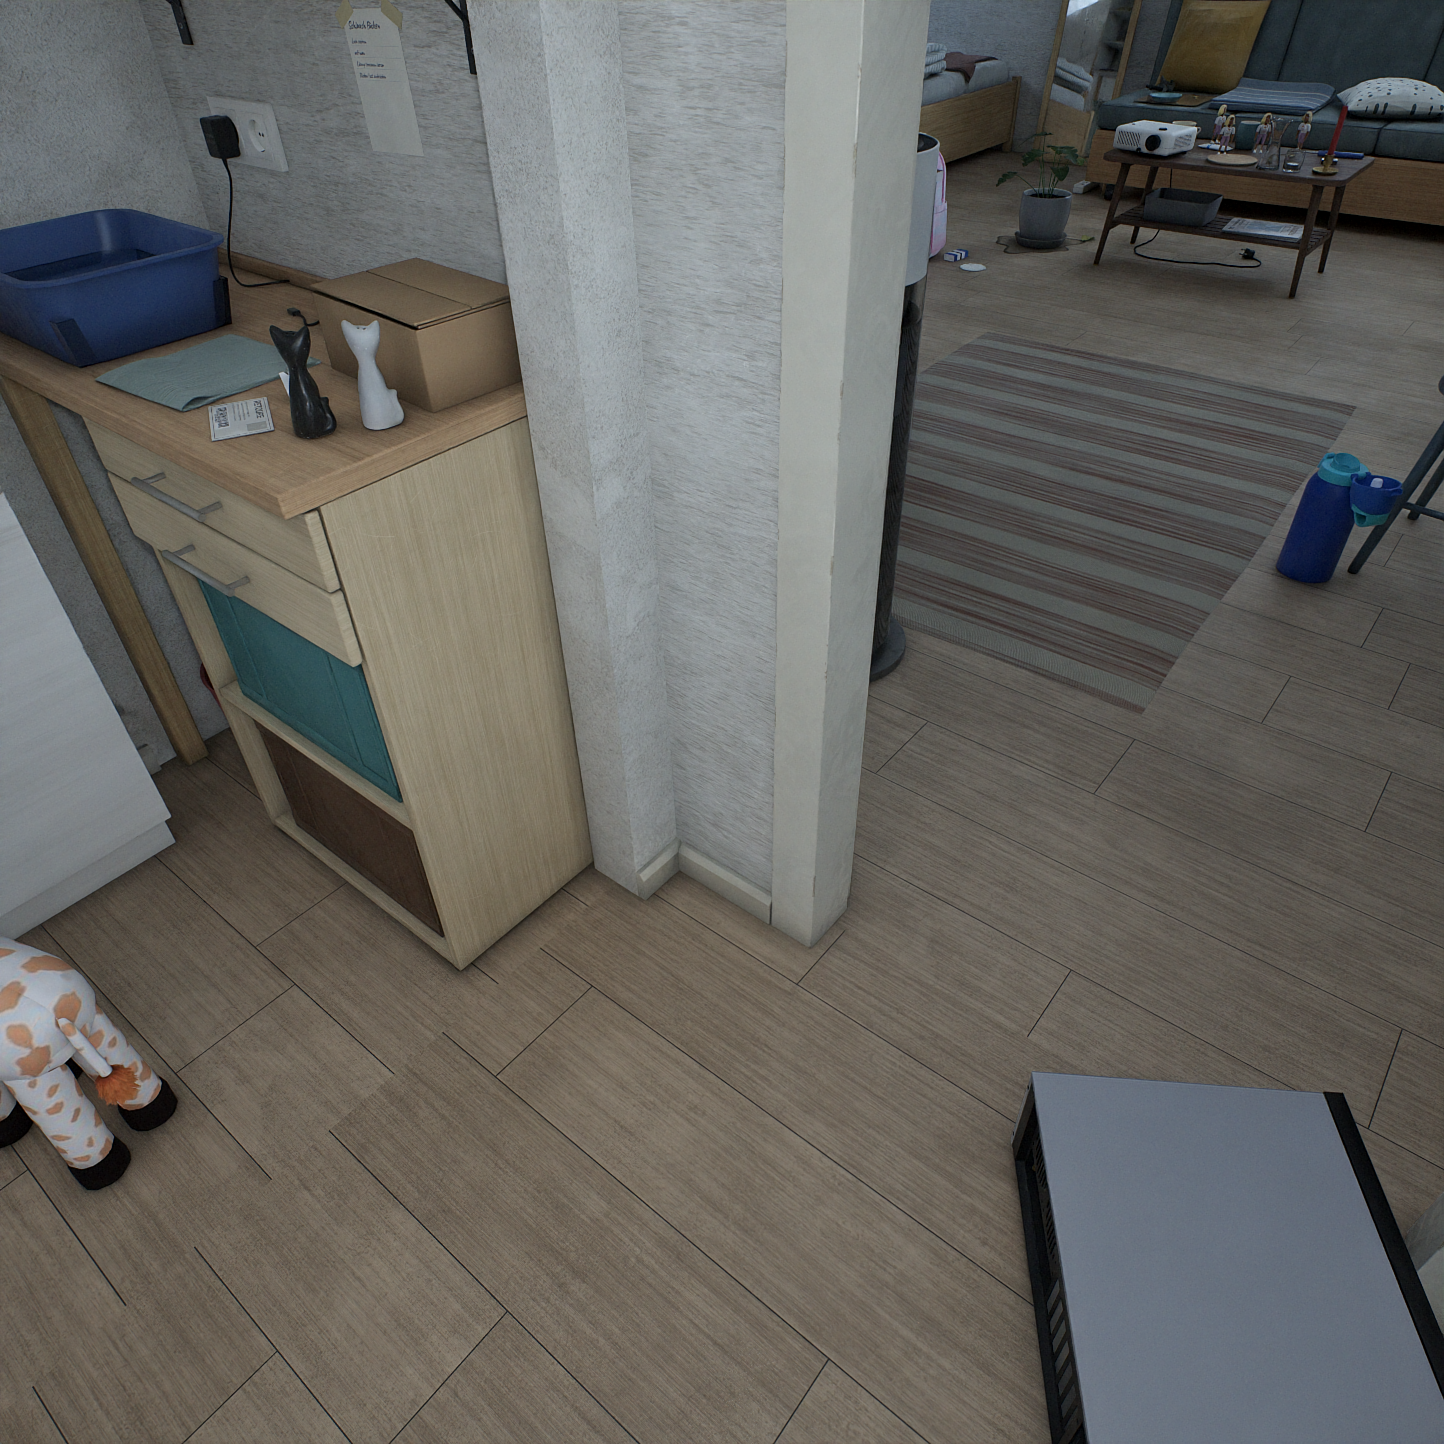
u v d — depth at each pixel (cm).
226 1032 147.7
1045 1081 120.6
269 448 108.3
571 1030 146.6
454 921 147.7
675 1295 118.6
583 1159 131.6
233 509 114.2
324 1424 109.4
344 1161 132.1
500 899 154.4
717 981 152.6
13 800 147.0
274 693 148.7
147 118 151.0
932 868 169.1
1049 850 171.6
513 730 141.3
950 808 179.9
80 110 144.3
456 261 129.4
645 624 138.0
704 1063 142.0
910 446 295.1
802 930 155.5
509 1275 120.7
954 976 152.3
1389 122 445.1
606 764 150.5
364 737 134.6
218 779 190.4
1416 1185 126.5
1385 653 212.6
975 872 168.2
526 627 135.2
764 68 89.8
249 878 170.9
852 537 114.2
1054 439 296.4
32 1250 124.3
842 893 158.1
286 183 144.2
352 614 112.5
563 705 147.8
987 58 583.6
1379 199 446.9
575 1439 107.8
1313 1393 95.2
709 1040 144.8
